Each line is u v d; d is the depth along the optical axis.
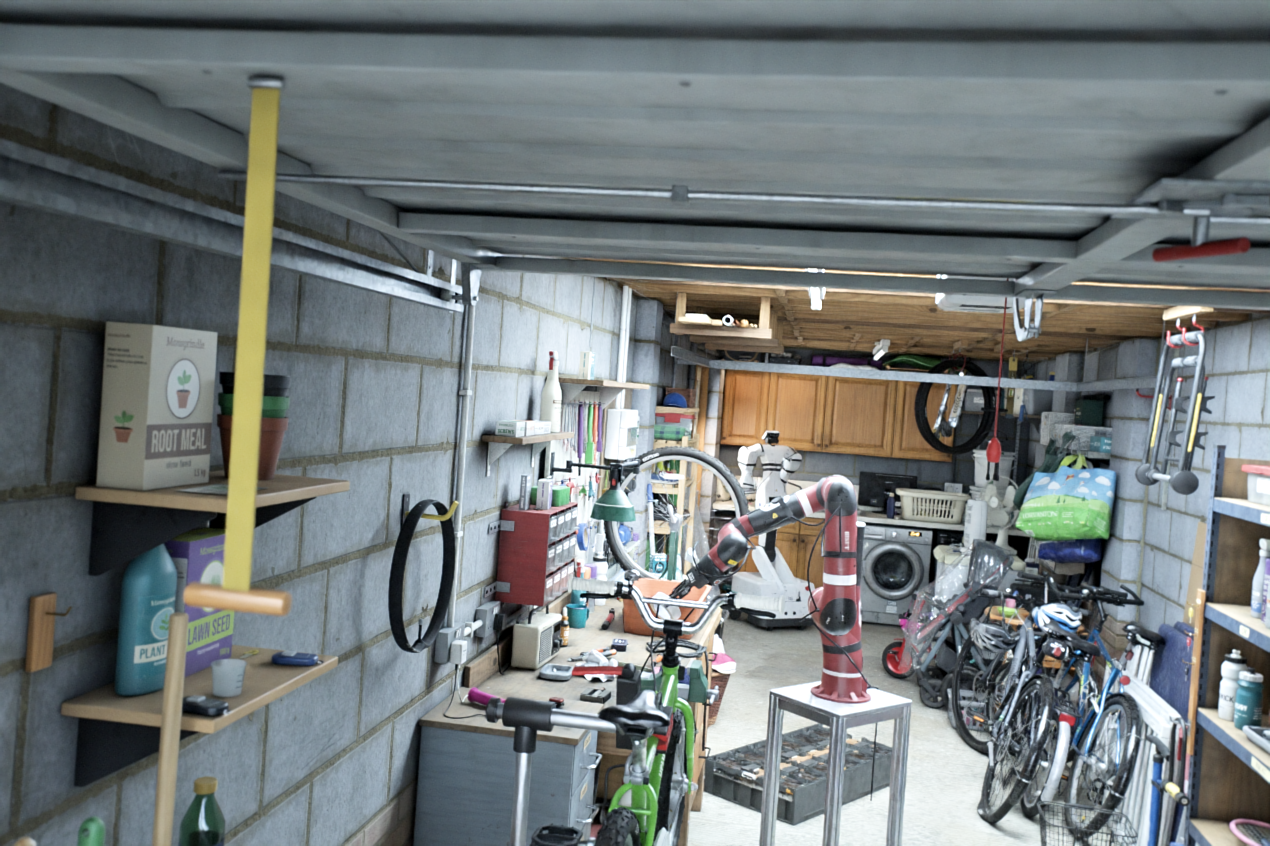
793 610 8.995
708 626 4.599
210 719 1.531
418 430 2.847
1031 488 6.758
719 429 9.858
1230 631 3.871
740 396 9.978
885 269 2.249
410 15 0.871
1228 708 3.718
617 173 1.443
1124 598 5.939
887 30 0.829
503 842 2.965
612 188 1.308
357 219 1.772
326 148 1.419
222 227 1.507
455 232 1.843
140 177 1.655
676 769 2.748
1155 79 0.787
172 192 1.735
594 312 4.838
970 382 7.271
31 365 1.460
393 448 2.691
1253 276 1.985
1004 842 4.904
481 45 0.872
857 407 9.801
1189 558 5.435
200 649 1.759
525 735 2.306
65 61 0.940
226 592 0.939
